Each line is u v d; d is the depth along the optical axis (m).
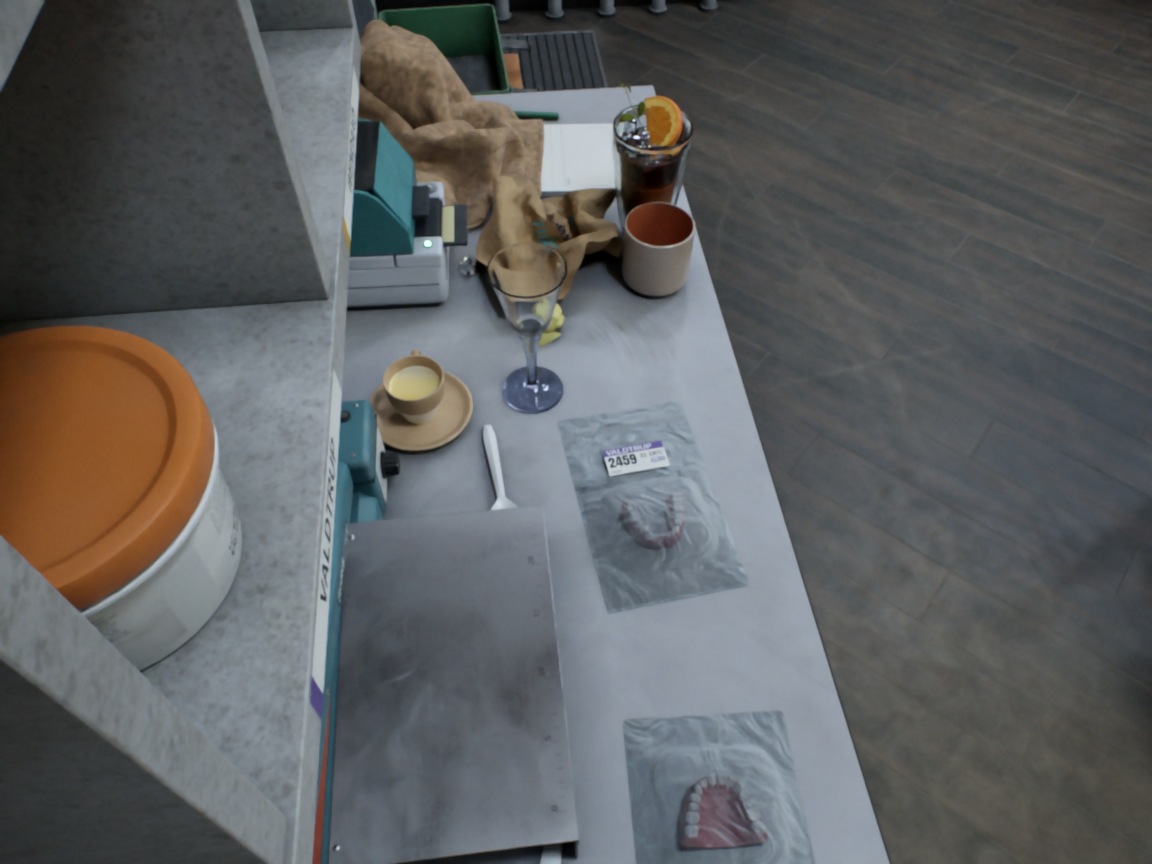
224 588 0.306
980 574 1.820
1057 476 1.972
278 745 0.280
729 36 3.104
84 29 0.294
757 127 2.775
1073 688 1.675
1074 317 2.274
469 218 1.097
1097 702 1.660
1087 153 2.700
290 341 0.386
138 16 0.293
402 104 1.119
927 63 3.004
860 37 3.105
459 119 1.139
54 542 0.245
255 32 0.310
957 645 1.725
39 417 0.271
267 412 0.361
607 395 0.934
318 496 0.337
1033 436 2.039
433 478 0.867
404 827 0.616
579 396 0.933
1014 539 1.872
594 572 0.806
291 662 0.296
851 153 2.695
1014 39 3.099
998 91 2.903
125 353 0.286
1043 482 1.961
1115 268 2.388
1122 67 2.992
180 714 0.192
